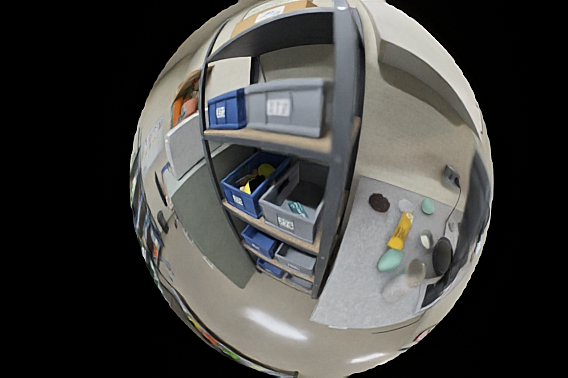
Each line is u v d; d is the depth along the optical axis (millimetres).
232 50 268
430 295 139
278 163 753
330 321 212
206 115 472
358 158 639
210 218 591
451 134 331
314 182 722
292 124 295
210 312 498
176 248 922
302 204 627
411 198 544
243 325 575
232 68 592
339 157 265
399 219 456
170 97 630
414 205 509
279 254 708
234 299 799
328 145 277
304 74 523
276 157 737
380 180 644
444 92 187
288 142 300
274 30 207
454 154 361
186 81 430
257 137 325
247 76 606
